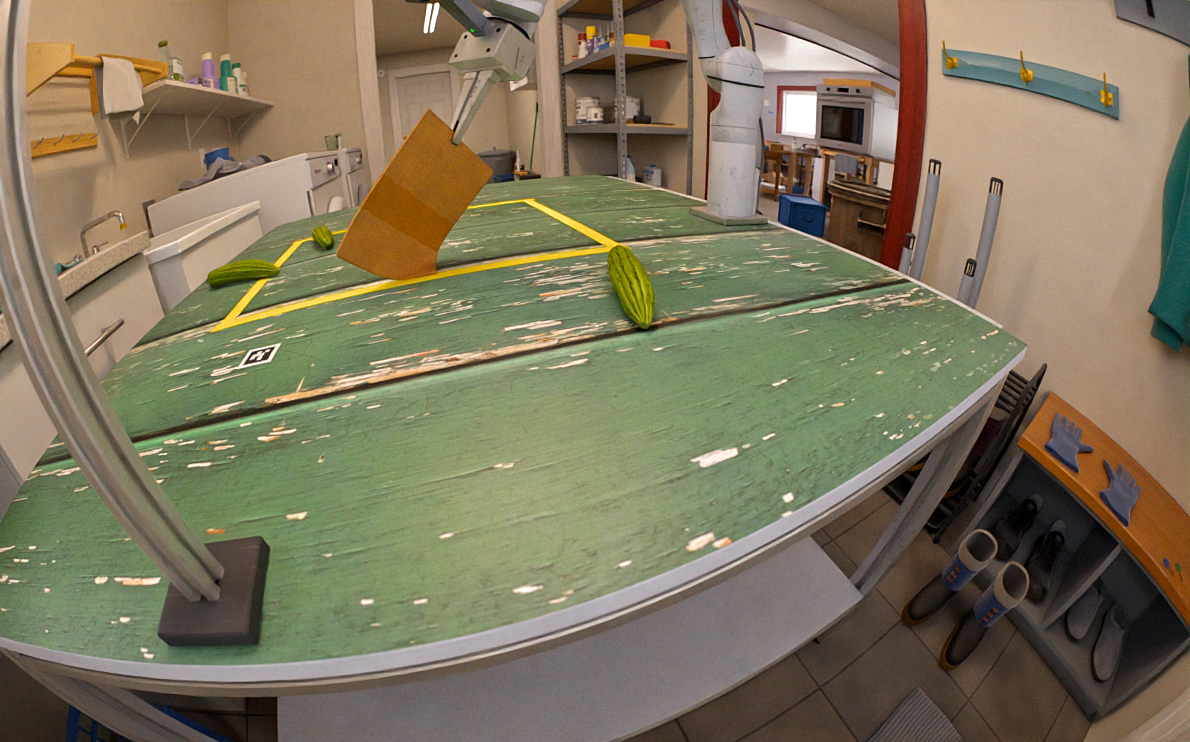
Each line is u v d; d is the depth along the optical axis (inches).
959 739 15.00
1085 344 21.35
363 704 19.18
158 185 46.64
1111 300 17.20
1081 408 22.31
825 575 25.39
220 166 46.39
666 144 93.53
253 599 5.71
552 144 108.90
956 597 27.24
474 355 13.73
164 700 19.28
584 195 40.99
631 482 8.77
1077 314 21.98
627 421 10.53
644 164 105.66
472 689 20.83
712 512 7.88
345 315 17.46
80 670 4.17
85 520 6.63
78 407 3.24
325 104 84.19
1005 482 24.55
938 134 33.94
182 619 4.88
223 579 5.84
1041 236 24.75
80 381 3.43
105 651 3.91
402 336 15.25
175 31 41.17
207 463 9.24
